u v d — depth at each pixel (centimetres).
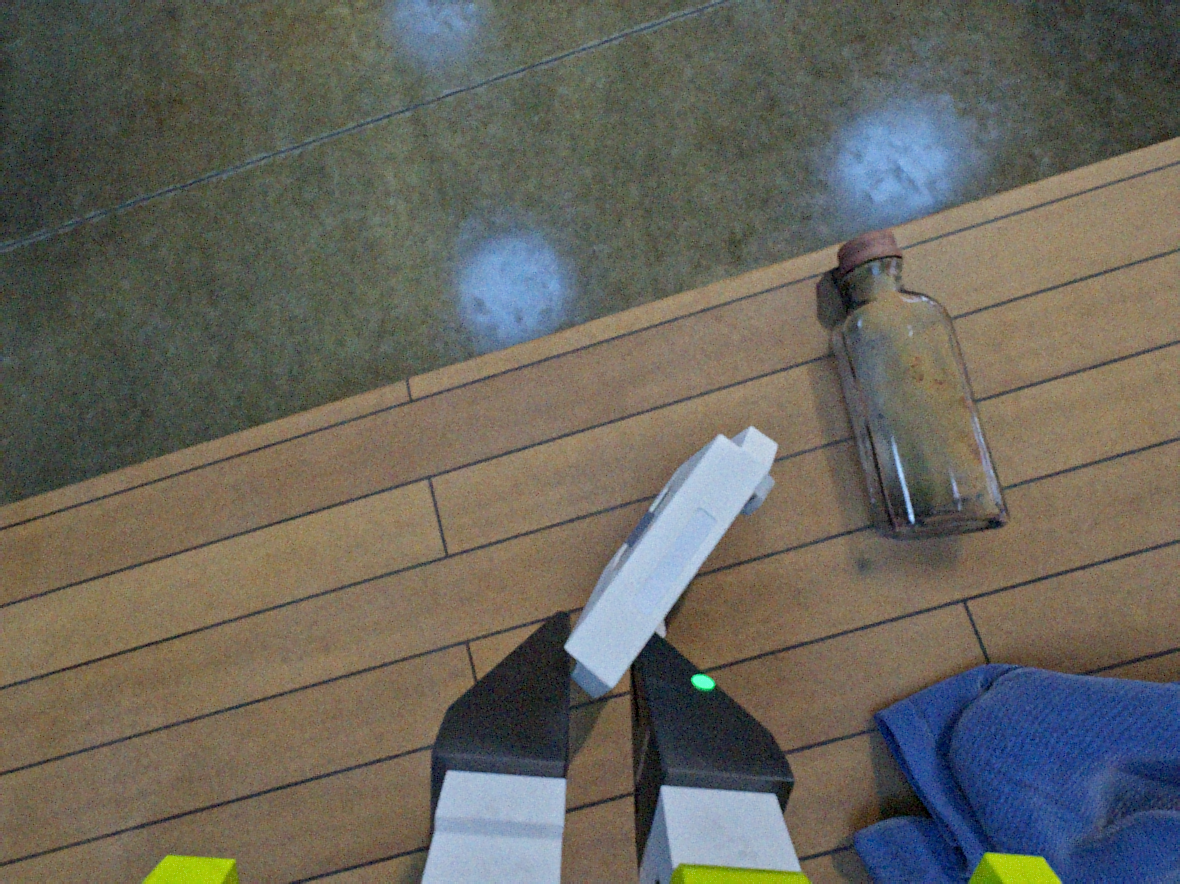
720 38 129.0
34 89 148.2
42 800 25.4
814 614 23.3
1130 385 23.5
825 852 21.8
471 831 8.9
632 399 25.6
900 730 21.1
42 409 131.7
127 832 24.8
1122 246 24.4
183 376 129.2
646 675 12.5
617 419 25.5
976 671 21.7
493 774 9.5
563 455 25.5
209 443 27.6
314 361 126.3
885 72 123.2
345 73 138.4
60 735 25.9
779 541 23.9
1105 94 117.1
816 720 22.6
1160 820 16.8
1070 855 17.2
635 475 25.0
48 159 143.8
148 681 25.8
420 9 139.2
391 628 25.1
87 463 128.1
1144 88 116.4
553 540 24.9
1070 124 116.8
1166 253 24.2
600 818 22.9
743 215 121.2
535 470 25.6
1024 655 22.2
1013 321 24.4
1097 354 23.8
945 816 19.1
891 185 118.8
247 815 24.4
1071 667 22.0
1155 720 17.8
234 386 127.4
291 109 138.4
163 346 131.1
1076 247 24.6
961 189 117.0
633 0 133.1
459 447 26.1
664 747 10.0
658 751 10.1
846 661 22.9
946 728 21.1
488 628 24.6
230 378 127.8
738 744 10.4
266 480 26.9
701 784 9.7
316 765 24.4
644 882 10.2
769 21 128.3
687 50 129.3
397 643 24.9
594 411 25.7
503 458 25.8
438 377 26.8
